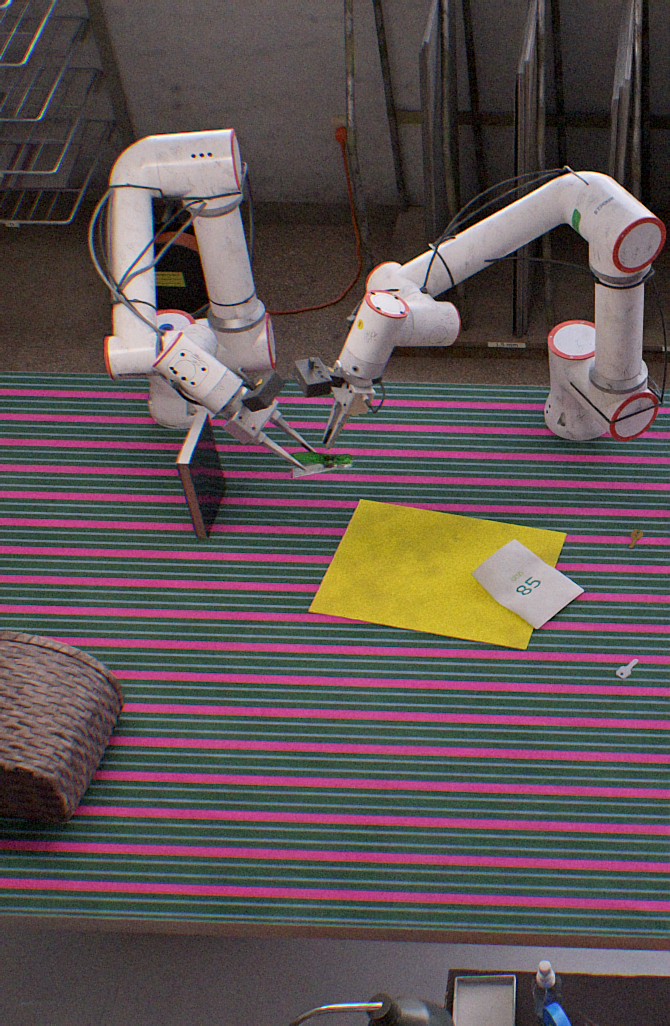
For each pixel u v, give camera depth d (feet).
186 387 10.564
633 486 12.108
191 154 11.237
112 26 16.303
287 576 11.559
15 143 17.265
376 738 10.697
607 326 11.341
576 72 16.484
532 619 11.273
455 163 16.624
